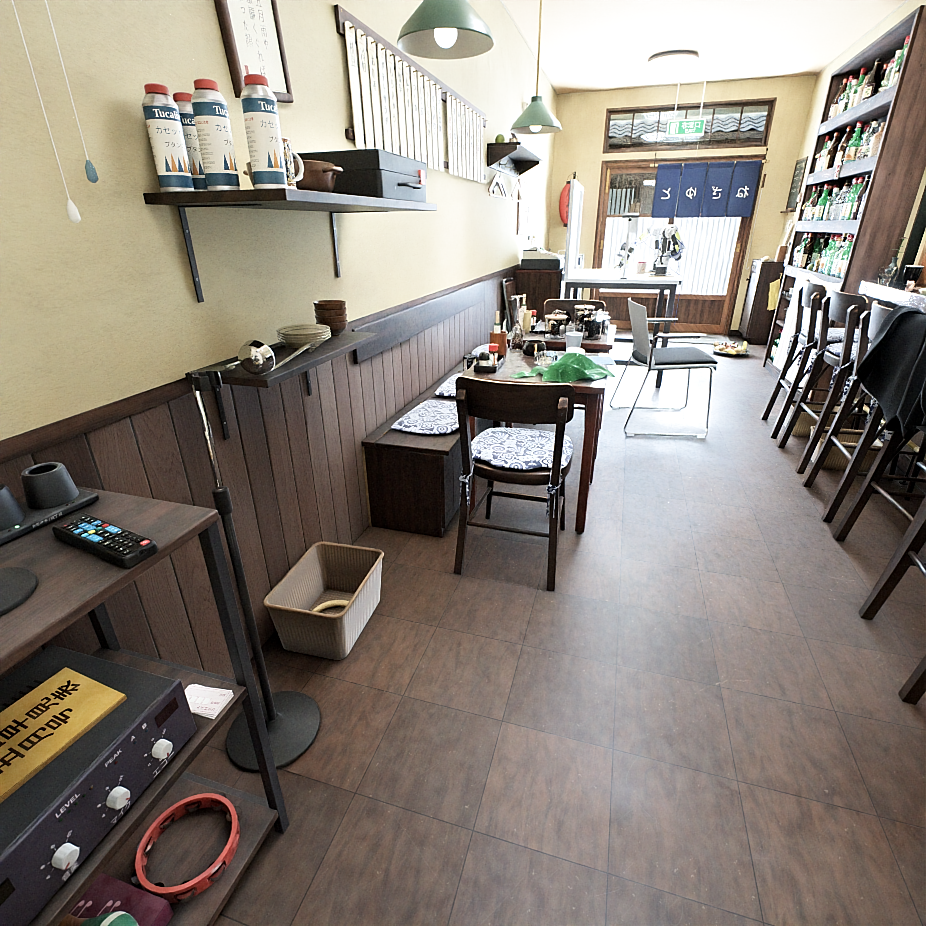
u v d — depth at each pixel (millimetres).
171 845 1086
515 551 2215
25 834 633
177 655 1365
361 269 2072
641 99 5759
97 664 882
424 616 1850
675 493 2679
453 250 3117
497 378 2137
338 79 1770
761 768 1322
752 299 5812
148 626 1266
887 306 3275
